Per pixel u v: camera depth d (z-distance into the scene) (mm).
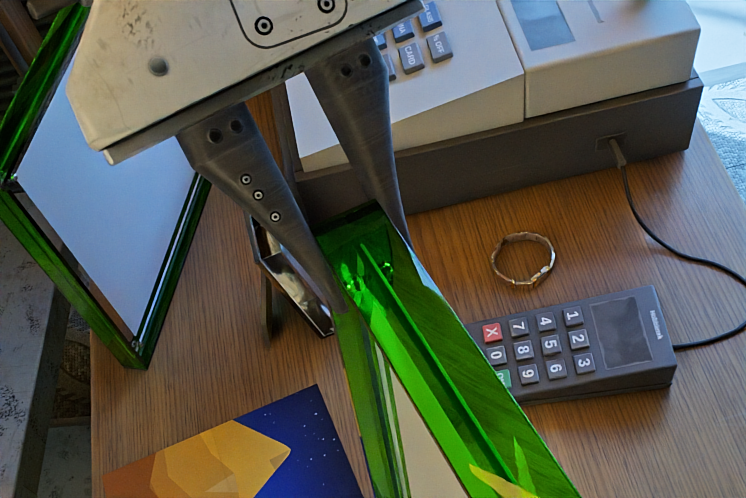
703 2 2276
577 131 854
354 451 791
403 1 305
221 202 965
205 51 277
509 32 815
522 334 796
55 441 1579
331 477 781
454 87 805
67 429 1588
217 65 278
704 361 792
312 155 825
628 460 753
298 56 297
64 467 1549
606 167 911
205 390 845
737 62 2154
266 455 800
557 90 813
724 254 847
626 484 743
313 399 824
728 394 772
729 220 866
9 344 1009
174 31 274
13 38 1660
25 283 1052
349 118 299
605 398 786
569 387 764
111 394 856
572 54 787
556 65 787
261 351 859
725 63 2157
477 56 814
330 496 772
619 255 862
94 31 268
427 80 820
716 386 778
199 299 901
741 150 2013
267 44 283
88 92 268
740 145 2021
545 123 836
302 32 287
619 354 763
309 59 298
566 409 785
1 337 1015
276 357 853
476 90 795
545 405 790
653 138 885
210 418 828
